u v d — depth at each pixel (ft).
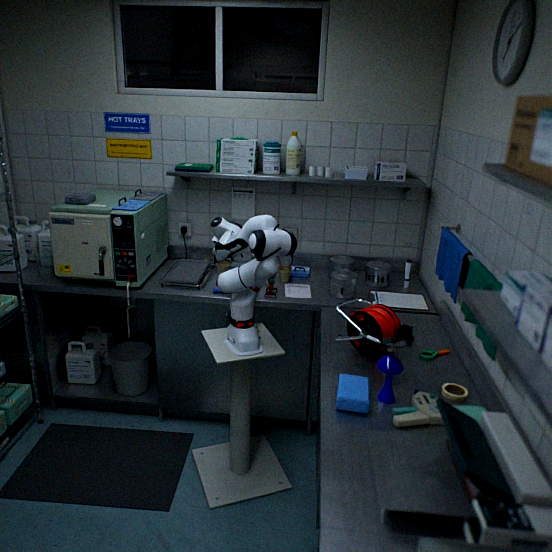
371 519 4.407
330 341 7.567
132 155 10.470
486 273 5.785
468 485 4.316
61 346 10.557
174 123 10.173
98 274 9.194
